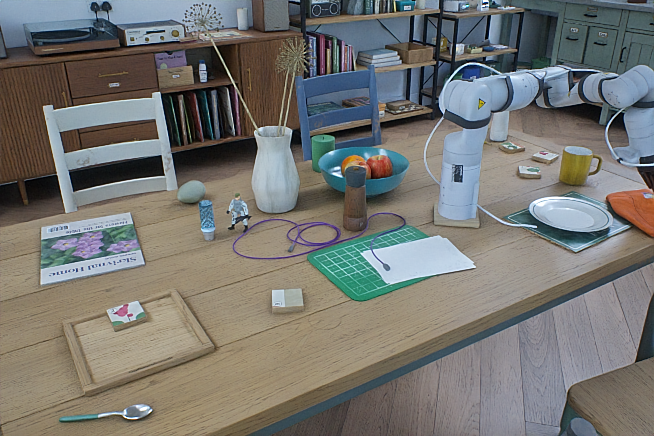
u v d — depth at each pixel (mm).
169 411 903
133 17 3629
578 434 635
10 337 1067
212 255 1328
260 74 3694
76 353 1006
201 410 904
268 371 983
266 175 1467
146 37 3335
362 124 4398
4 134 3069
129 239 1385
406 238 1390
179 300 1147
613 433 1240
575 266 1279
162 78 3475
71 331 1061
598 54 4502
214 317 1119
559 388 2002
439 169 1788
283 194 1484
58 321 1109
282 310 1129
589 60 4579
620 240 1383
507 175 1743
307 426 1855
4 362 1006
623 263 1326
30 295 1188
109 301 1167
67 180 1862
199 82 3618
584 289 1408
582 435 634
